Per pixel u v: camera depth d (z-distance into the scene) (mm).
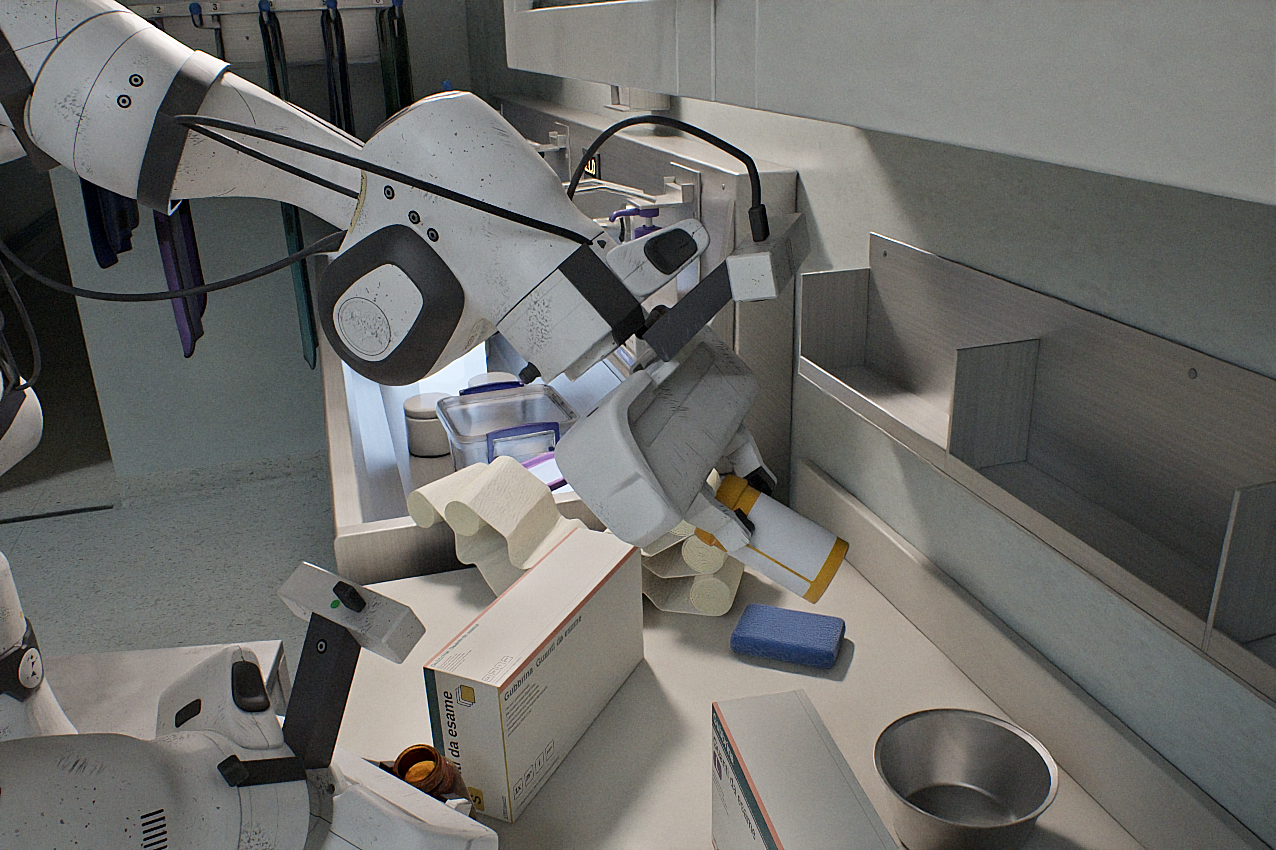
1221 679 658
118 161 638
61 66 616
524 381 615
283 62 2818
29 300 6244
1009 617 880
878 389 989
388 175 522
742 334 1200
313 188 726
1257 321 596
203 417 3423
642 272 602
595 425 554
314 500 3437
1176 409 662
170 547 3144
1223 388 623
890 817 768
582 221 603
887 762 765
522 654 763
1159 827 707
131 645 2637
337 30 2885
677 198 1275
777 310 1203
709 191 1217
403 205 591
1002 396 794
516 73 2593
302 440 3553
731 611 1046
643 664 964
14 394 900
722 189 1174
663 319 599
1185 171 227
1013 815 760
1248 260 596
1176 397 661
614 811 783
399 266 591
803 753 651
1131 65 238
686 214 1293
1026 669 839
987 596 908
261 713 554
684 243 614
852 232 1055
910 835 721
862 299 1032
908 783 788
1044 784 727
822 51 382
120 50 624
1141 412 693
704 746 852
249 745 527
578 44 713
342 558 1146
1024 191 785
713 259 1235
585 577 867
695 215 1262
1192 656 681
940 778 796
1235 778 655
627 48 608
